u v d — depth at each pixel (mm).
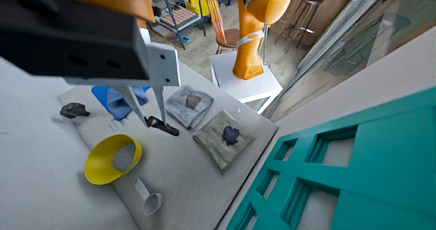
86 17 61
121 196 260
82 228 177
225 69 649
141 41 82
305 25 1755
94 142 317
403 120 64
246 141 310
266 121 343
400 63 113
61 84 484
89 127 338
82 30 55
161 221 240
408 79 95
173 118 350
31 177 183
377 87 118
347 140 107
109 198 243
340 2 1384
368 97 119
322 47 1244
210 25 2245
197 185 269
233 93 571
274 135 328
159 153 303
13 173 172
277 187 127
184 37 2027
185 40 2010
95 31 58
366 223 51
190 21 1707
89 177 229
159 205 236
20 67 55
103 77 74
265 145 311
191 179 275
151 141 318
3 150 185
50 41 51
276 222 95
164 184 270
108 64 68
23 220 145
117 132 330
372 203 53
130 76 80
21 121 243
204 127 324
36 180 184
